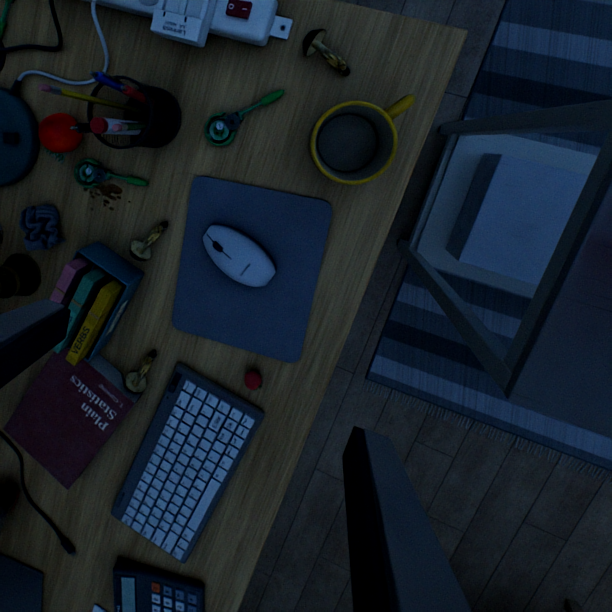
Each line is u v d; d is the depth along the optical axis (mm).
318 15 456
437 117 1096
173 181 532
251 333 531
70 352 519
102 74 393
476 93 1059
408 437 1247
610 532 1137
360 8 444
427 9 1065
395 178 460
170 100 493
